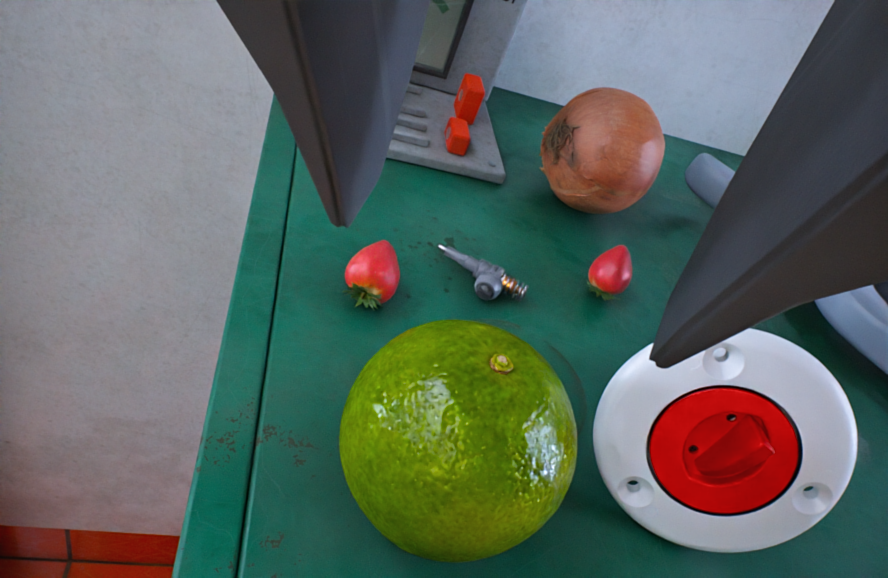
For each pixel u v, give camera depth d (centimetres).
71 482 84.5
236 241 59.8
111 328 66.1
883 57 5.9
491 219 37.2
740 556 25.5
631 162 36.1
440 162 38.8
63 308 63.6
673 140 55.1
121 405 74.6
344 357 26.4
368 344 27.3
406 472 17.2
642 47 50.3
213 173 54.7
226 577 18.9
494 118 47.0
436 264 32.6
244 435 22.4
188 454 82.4
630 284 37.0
